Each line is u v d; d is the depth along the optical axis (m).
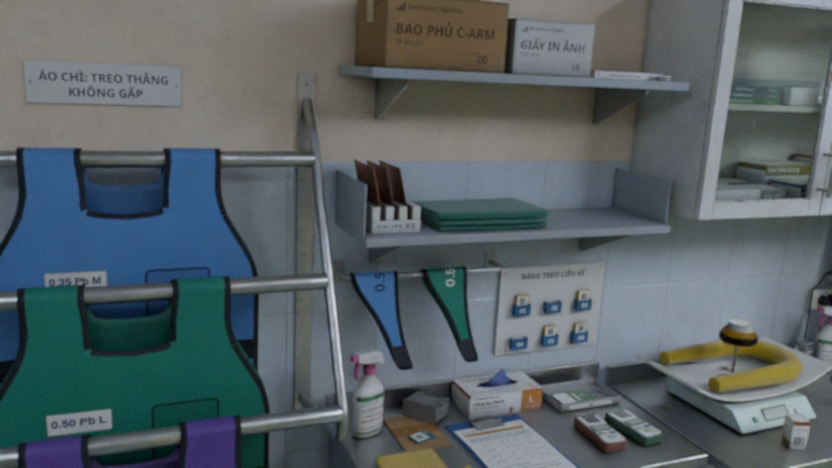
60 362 1.445
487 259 2.063
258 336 1.867
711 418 2.119
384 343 2.008
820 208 2.090
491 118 1.974
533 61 1.728
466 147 1.966
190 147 1.701
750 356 2.326
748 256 2.447
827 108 2.010
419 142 1.912
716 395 2.046
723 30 1.825
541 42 1.724
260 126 1.749
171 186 1.582
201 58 1.665
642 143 2.122
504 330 2.133
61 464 1.353
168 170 1.572
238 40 1.686
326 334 1.937
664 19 2.017
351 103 1.820
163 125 1.667
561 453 1.836
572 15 1.994
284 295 1.868
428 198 1.957
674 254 2.324
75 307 1.432
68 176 1.502
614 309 2.284
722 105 1.871
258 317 1.723
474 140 1.970
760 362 2.325
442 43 1.618
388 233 1.696
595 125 2.103
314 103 1.777
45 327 1.420
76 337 1.446
